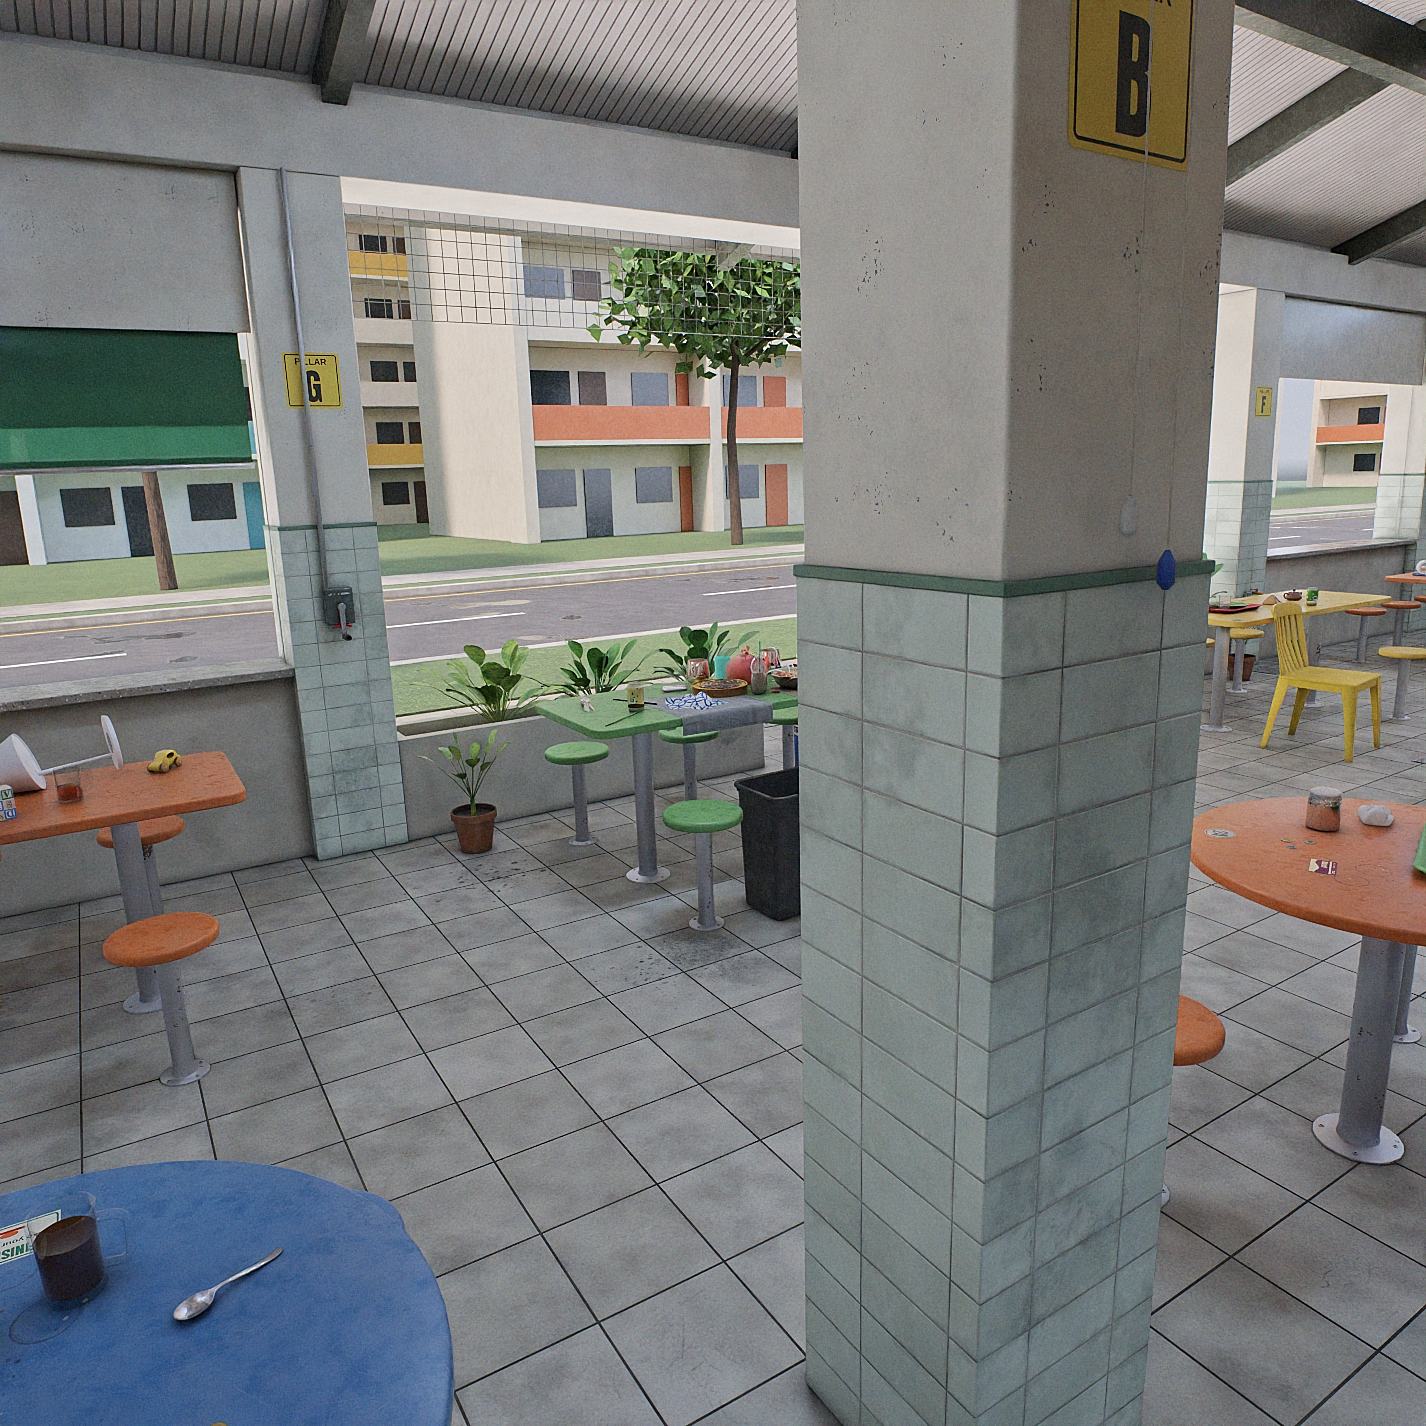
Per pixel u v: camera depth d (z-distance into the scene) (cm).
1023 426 117.6
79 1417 99.3
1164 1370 185.9
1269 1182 234.3
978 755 126.8
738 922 385.4
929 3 117.0
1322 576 891.6
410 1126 267.4
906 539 133.5
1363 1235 216.4
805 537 152.0
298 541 436.2
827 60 133.0
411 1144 259.9
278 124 405.6
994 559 121.1
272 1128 268.0
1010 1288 144.4
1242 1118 258.0
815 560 150.7
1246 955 344.3
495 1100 277.9
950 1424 150.6
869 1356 167.0
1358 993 239.6
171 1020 288.0
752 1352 193.8
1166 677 138.9
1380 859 229.6
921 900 139.9
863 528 140.5
